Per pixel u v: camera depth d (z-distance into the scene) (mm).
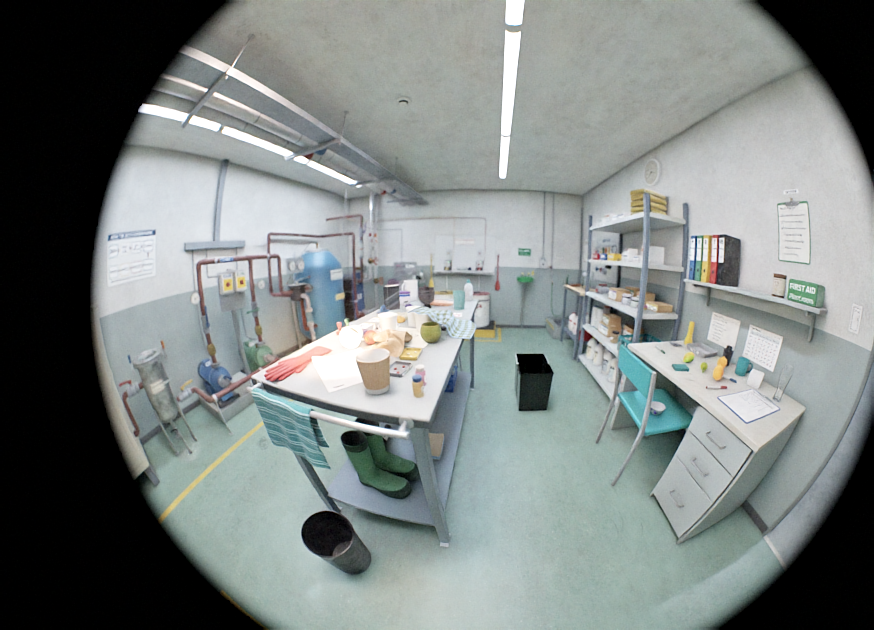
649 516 716
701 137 1012
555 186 3385
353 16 392
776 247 618
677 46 437
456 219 3854
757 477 402
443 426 1380
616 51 654
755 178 666
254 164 1472
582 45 679
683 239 1417
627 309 1689
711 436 589
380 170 2060
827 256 273
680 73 620
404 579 465
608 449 1311
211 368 1026
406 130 1689
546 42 705
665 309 1569
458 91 1195
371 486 816
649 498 835
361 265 3331
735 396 635
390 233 3914
